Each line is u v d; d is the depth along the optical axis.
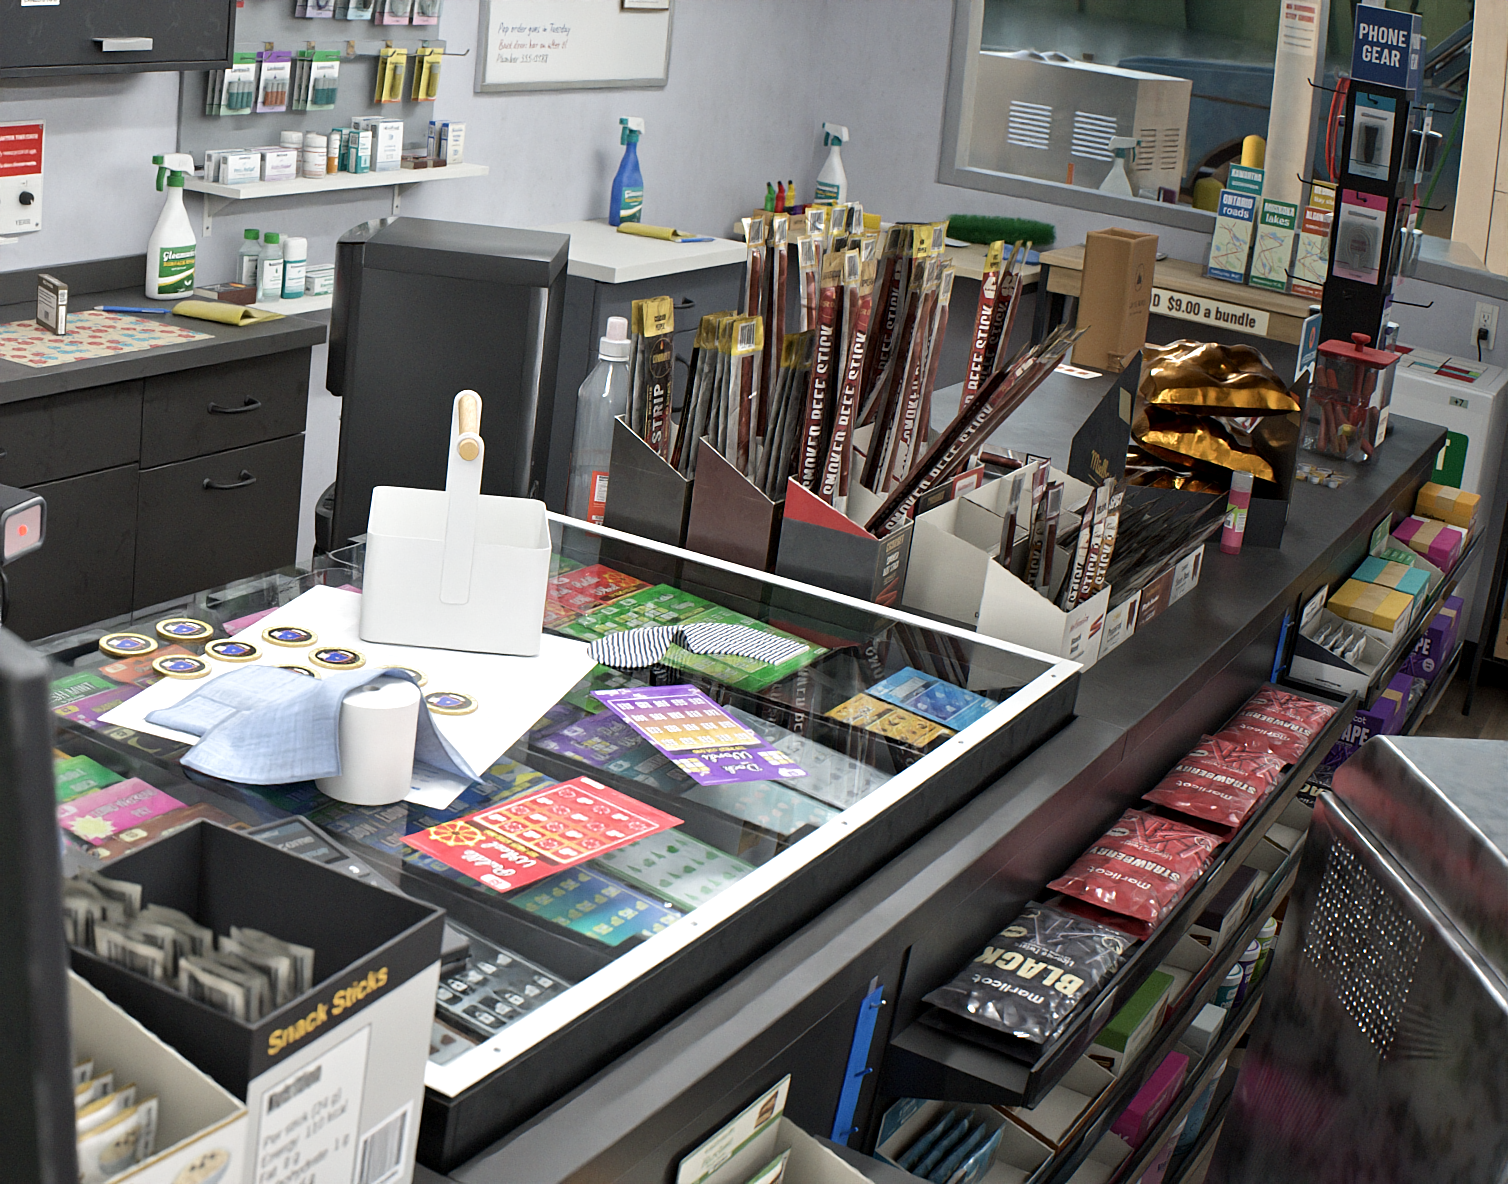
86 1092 0.992
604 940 1.447
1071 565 1.933
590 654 1.867
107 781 1.670
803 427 2.106
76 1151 0.726
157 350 3.482
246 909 1.184
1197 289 4.808
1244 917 2.104
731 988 1.388
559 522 2.297
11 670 0.662
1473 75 8.358
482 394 3.281
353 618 1.944
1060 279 5.079
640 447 2.251
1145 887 1.768
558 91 4.936
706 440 2.206
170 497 3.608
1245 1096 1.958
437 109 4.605
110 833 1.573
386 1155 1.111
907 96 5.733
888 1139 1.636
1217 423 2.498
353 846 1.550
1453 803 1.632
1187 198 11.642
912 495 2.049
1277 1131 1.864
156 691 1.747
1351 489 2.801
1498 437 4.420
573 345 4.583
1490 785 1.669
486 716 1.722
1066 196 5.465
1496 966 1.495
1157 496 2.491
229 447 3.690
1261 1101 1.916
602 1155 1.196
